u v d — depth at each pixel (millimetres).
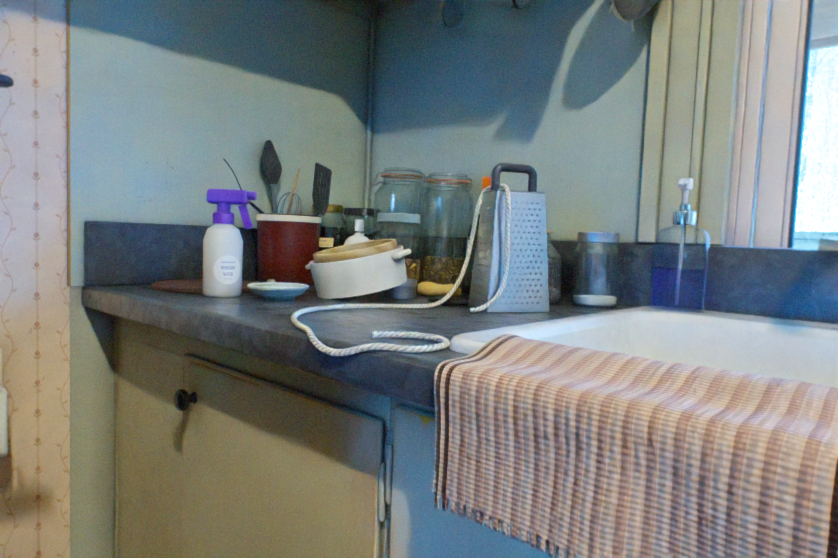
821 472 312
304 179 1379
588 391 411
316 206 1259
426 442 569
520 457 440
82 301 1048
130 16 1071
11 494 995
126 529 1087
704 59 962
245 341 695
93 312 1068
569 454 412
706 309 969
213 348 854
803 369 768
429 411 578
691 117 983
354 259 956
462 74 1311
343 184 1466
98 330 1077
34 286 996
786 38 927
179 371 931
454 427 479
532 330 673
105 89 1050
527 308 916
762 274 914
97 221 1045
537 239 919
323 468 676
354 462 640
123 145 1079
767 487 326
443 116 1350
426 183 1390
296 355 629
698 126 971
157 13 1105
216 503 841
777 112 938
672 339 876
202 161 1192
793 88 924
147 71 1100
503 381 448
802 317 879
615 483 388
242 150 1256
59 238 1018
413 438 580
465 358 512
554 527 419
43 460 1026
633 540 382
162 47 1117
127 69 1074
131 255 1090
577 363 476
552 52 1161
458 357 548
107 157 1061
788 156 934
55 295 1020
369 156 1506
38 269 998
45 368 1017
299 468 707
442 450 488
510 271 907
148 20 1094
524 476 439
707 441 351
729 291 946
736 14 937
